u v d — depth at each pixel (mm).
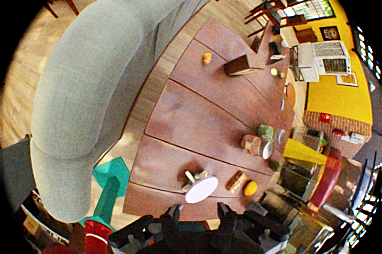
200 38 236
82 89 84
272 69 737
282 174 2303
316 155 1062
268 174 496
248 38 1104
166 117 255
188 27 834
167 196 301
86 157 132
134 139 919
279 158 511
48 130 57
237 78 302
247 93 327
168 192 299
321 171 1529
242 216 90
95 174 807
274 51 714
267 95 367
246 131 356
